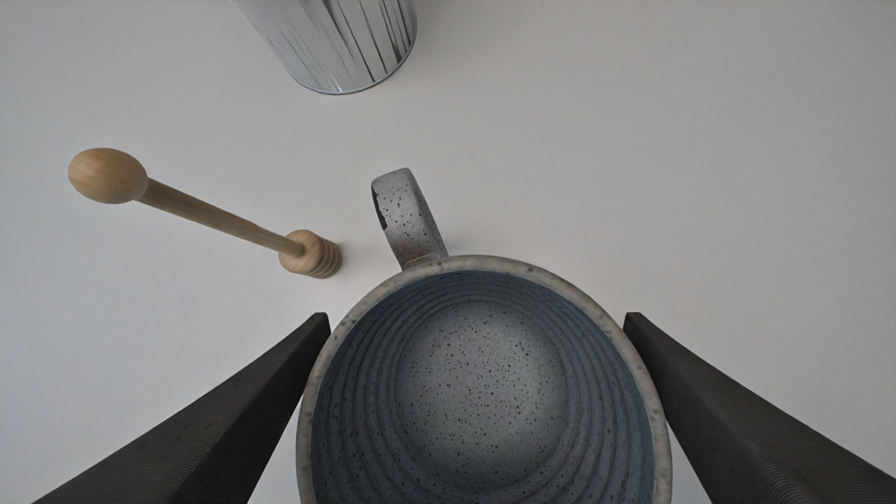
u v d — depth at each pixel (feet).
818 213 0.520
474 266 0.280
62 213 0.650
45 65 0.734
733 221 0.529
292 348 0.275
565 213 0.557
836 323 0.486
